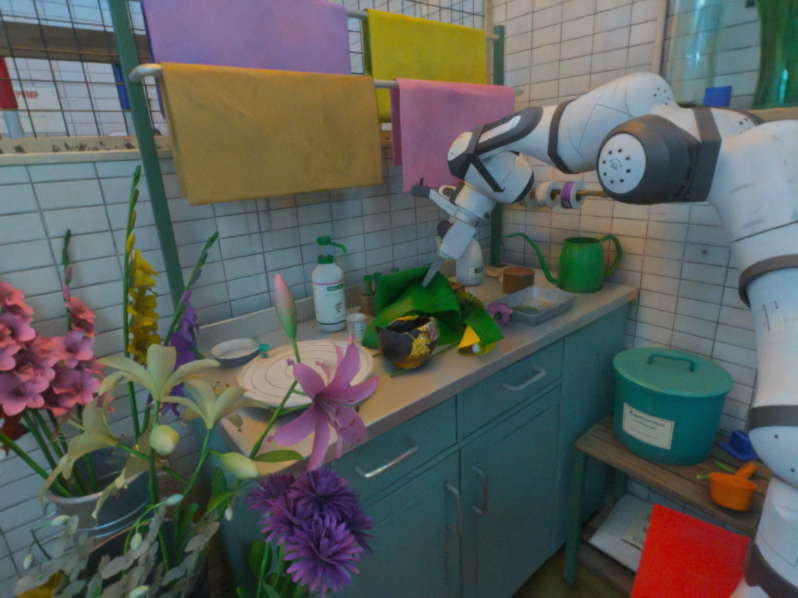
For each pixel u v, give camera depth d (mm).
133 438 884
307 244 1150
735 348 1133
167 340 713
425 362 862
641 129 495
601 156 544
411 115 1073
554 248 1471
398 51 1123
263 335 1072
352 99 962
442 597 979
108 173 849
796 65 929
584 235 1379
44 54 828
